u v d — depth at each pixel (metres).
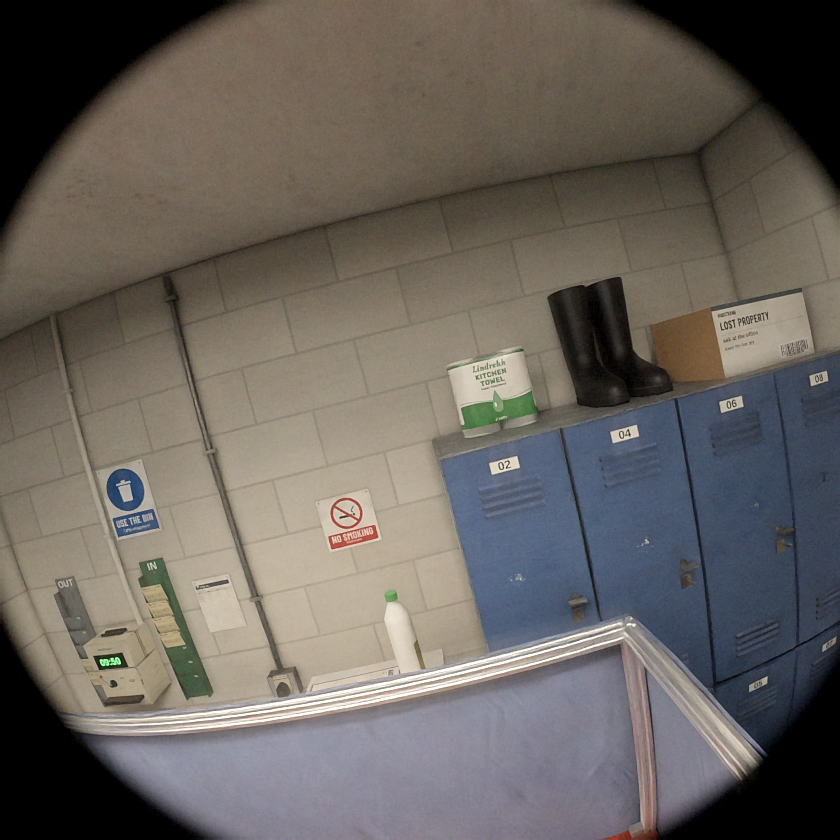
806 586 1.014
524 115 0.983
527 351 1.397
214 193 0.985
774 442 0.982
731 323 1.041
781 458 0.985
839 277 0.965
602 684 0.743
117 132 0.661
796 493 0.993
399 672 1.250
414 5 0.582
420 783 0.758
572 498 0.974
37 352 1.343
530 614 0.991
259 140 0.839
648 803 0.734
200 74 0.605
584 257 1.381
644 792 0.731
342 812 0.755
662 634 1.008
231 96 0.686
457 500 0.966
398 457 1.409
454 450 1.021
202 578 1.419
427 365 1.390
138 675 1.293
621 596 0.996
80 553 1.399
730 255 1.374
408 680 0.719
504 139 1.081
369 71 0.723
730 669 1.024
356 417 1.395
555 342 1.398
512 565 0.981
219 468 1.394
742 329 1.045
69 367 1.352
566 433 0.962
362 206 1.286
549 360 1.401
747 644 1.017
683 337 1.167
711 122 1.140
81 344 1.348
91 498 1.387
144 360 1.360
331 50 0.645
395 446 1.406
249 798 0.753
